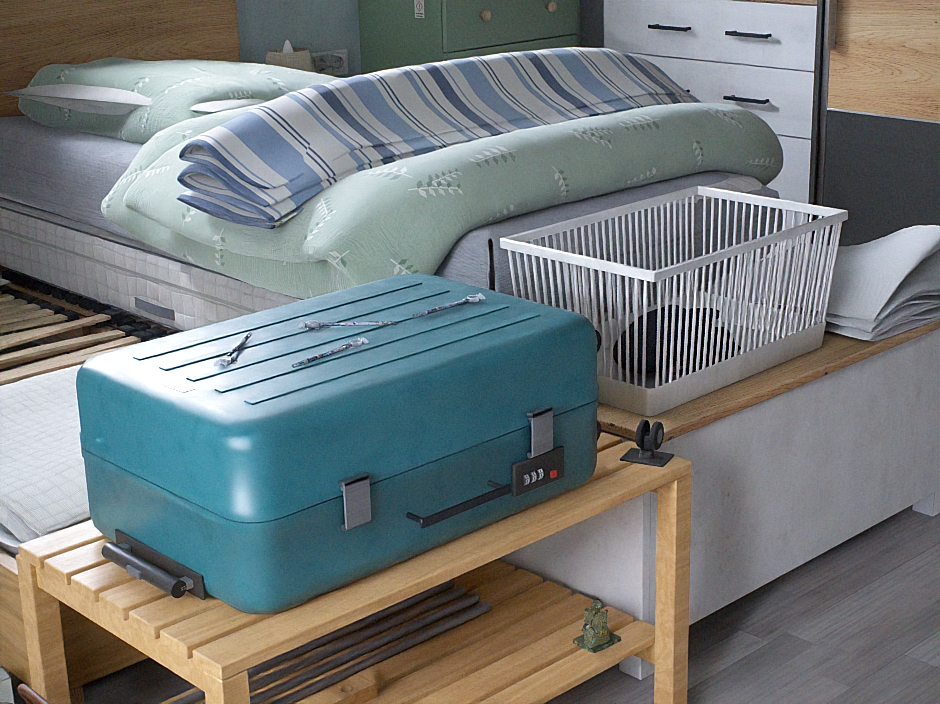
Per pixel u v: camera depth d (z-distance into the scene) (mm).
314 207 2947
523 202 2965
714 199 3289
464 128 3268
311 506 1974
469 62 3456
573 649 2533
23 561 2219
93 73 3988
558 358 2239
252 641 1934
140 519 2107
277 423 1921
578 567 2742
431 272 2867
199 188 3104
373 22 5071
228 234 3081
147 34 4554
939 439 3246
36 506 2441
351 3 5094
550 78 3552
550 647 2533
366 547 2054
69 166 3861
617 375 2814
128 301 3796
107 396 2098
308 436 1946
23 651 2382
